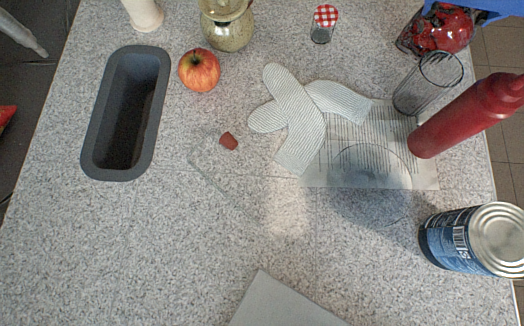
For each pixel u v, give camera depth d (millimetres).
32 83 607
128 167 556
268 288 379
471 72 502
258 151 454
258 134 463
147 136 458
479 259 297
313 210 425
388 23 533
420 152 431
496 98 292
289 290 378
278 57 509
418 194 432
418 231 411
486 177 441
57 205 426
